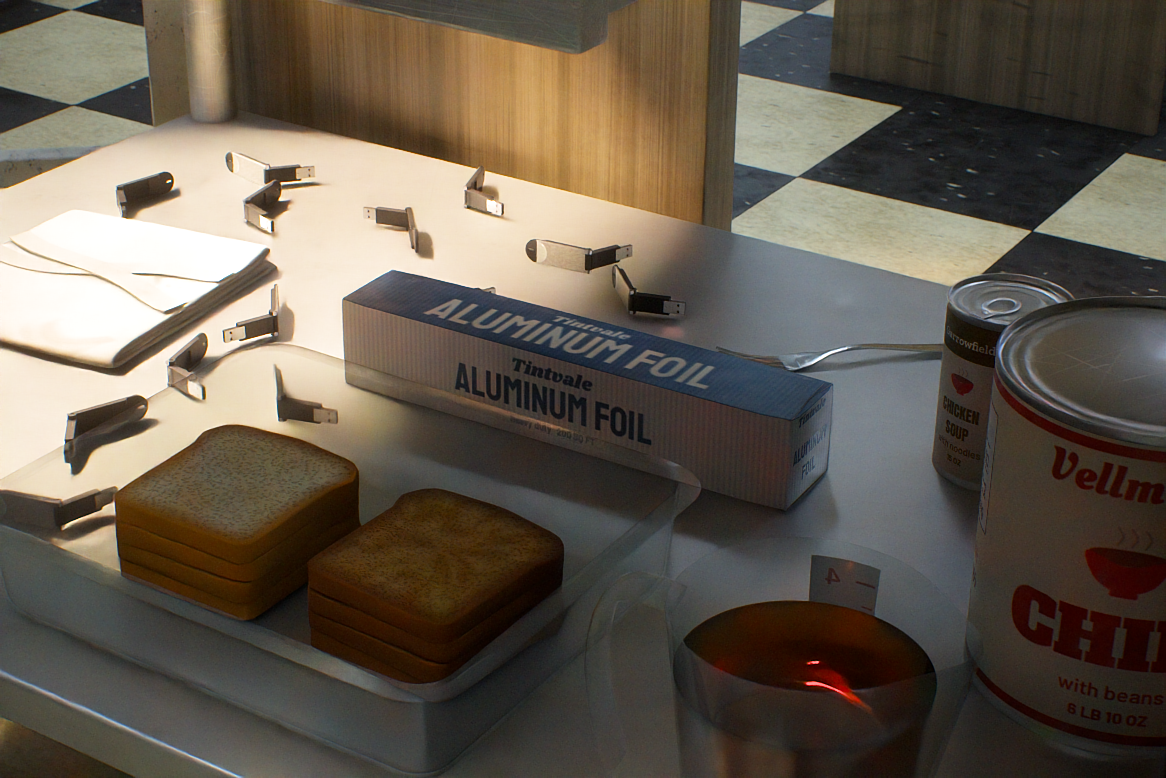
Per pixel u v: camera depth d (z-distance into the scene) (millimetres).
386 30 1791
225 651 1055
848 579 979
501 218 1661
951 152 2699
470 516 1149
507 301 1377
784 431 1239
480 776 1035
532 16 737
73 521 1247
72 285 1520
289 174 1715
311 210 1672
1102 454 988
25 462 1309
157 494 1164
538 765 1043
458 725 1072
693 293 1539
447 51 1764
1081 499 1003
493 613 1087
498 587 1087
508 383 1332
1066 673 1045
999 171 2641
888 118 2809
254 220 1637
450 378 1355
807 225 2483
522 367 1321
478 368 1340
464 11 752
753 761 894
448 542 1124
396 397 1386
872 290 1546
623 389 1286
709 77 1637
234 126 1839
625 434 1299
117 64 2979
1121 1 2709
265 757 1047
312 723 1072
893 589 1188
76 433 1323
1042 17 2775
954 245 2433
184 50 1925
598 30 739
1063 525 1015
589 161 1728
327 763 1043
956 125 2787
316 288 1541
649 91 1670
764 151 2697
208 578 1143
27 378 1410
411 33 1778
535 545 1125
